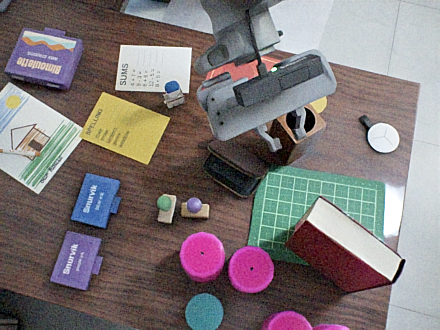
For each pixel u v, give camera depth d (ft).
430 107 5.757
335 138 2.968
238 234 2.765
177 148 2.944
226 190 2.854
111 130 2.973
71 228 2.774
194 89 3.081
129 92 3.073
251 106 2.226
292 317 2.334
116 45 3.191
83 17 3.265
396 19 6.181
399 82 3.102
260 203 2.817
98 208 2.750
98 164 2.907
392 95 3.070
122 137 2.959
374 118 3.015
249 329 2.590
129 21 3.255
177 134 2.975
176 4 3.728
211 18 2.206
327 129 2.989
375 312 2.621
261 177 2.718
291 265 2.706
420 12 6.218
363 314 2.618
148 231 2.769
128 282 2.672
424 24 6.156
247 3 1.801
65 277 2.619
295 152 2.717
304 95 2.274
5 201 2.828
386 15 6.201
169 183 2.868
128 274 2.687
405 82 3.102
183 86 3.082
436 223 5.279
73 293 2.651
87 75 3.114
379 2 6.269
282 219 2.785
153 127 2.984
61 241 2.749
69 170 2.894
